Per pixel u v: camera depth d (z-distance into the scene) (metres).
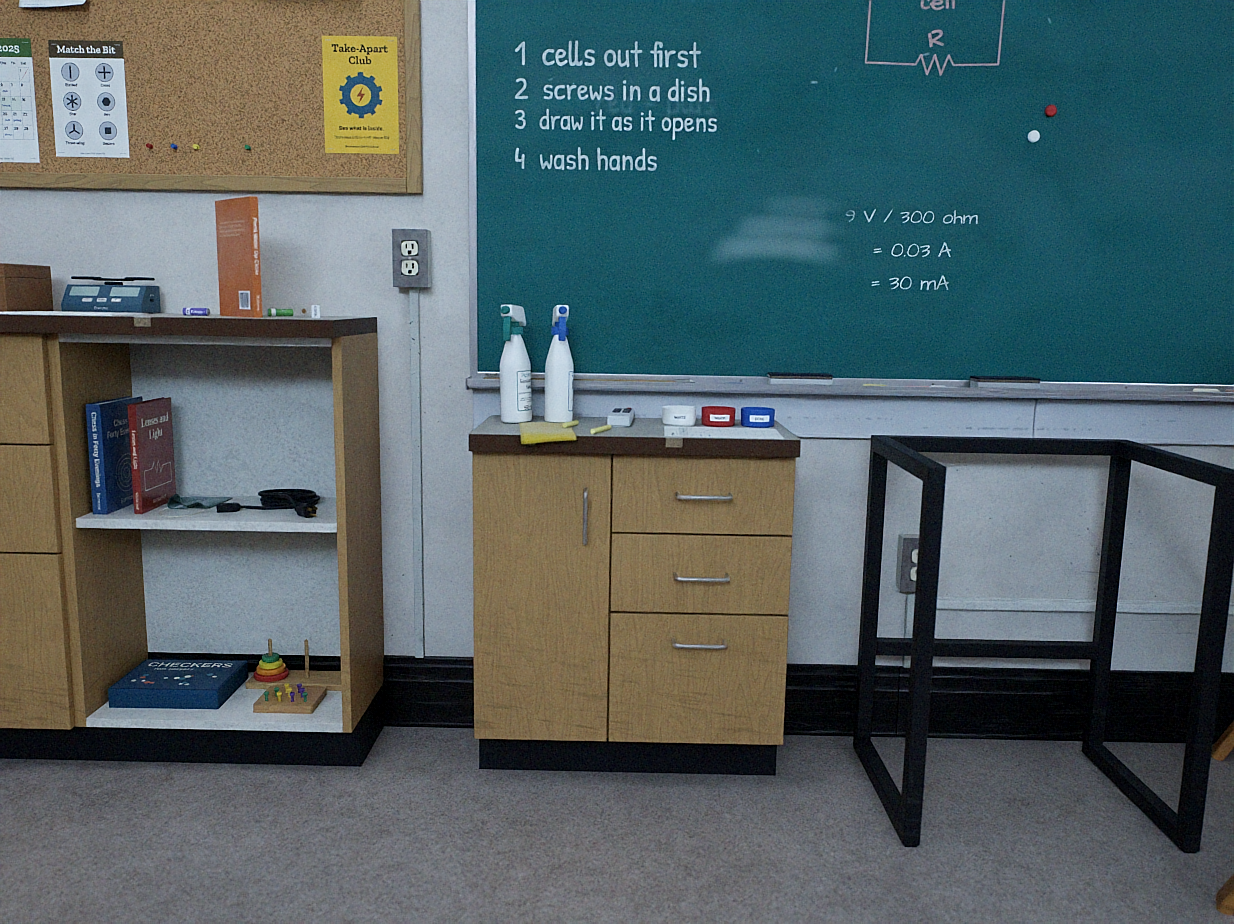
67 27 2.005
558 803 1.904
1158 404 2.096
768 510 1.862
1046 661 2.204
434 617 2.207
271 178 2.040
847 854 1.744
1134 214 2.037
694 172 2.035
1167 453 1.857
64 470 1.887
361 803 1.892
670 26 1.991
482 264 2.071
